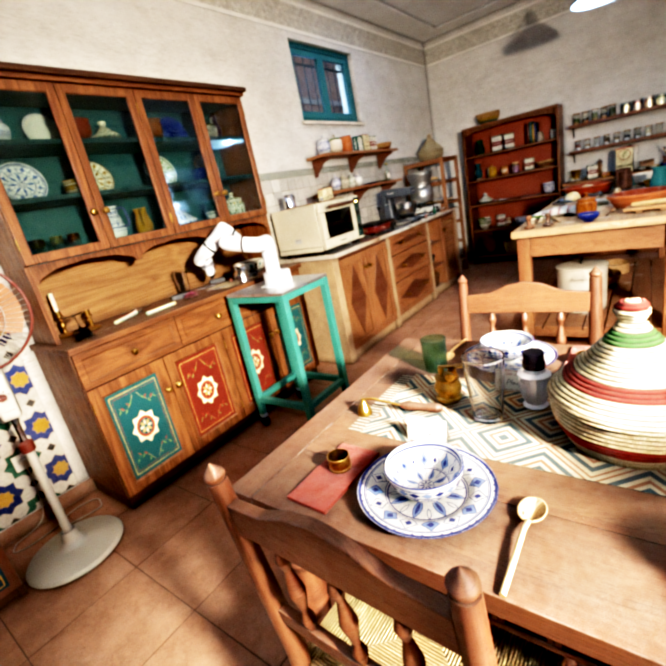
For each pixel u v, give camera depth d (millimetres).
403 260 3922
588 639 471
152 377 2101
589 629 473
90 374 1864
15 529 2027
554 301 1248
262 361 2702
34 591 1693
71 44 2177
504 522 637
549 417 862
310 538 499
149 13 2508
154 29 2536
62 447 2190
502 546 598
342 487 778
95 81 1968
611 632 465
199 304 2277
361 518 704
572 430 727
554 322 2725
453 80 5417
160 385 2135
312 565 532
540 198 5310
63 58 2149
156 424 2124
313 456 905
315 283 2310
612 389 671
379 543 647
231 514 624
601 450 692
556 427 826
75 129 1919
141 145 2174
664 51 4211
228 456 2362
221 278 2818
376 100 4594
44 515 2124
